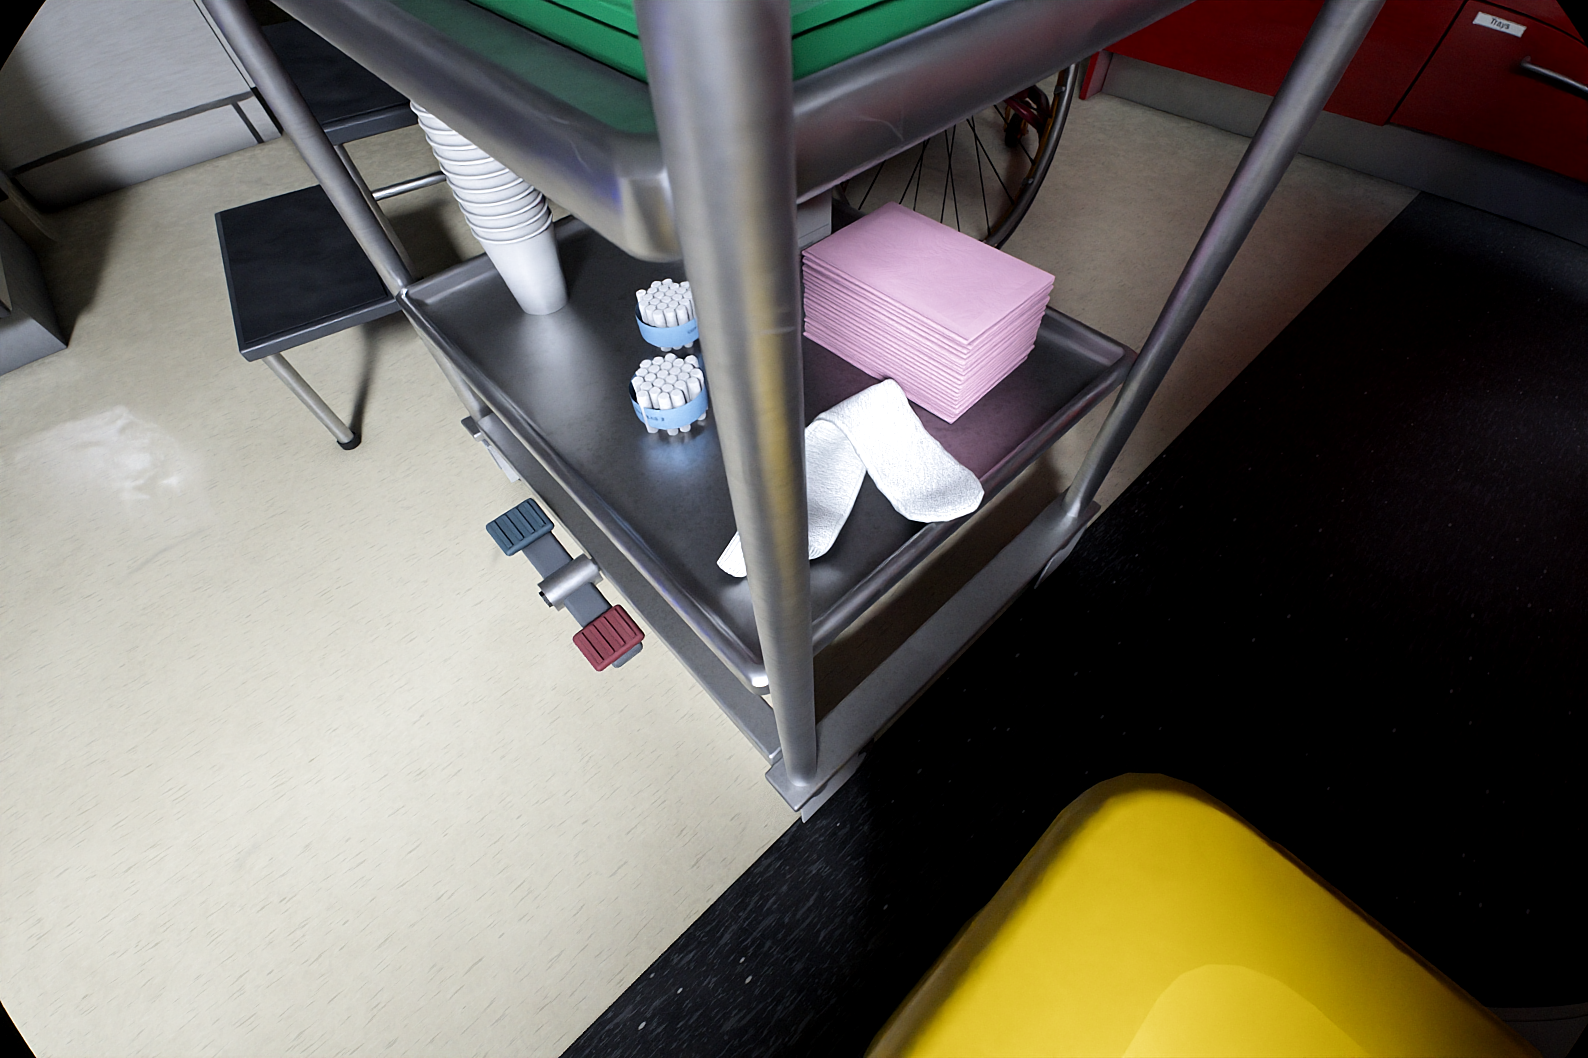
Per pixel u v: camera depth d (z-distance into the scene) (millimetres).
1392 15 1068
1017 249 1149
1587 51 911
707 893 571
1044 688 672
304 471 888
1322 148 1287
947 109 167
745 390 149
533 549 604
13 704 698
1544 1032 373
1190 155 1330
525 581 770
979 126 1440
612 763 641
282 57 763
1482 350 953
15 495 879
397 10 176
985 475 436
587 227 666
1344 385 920
